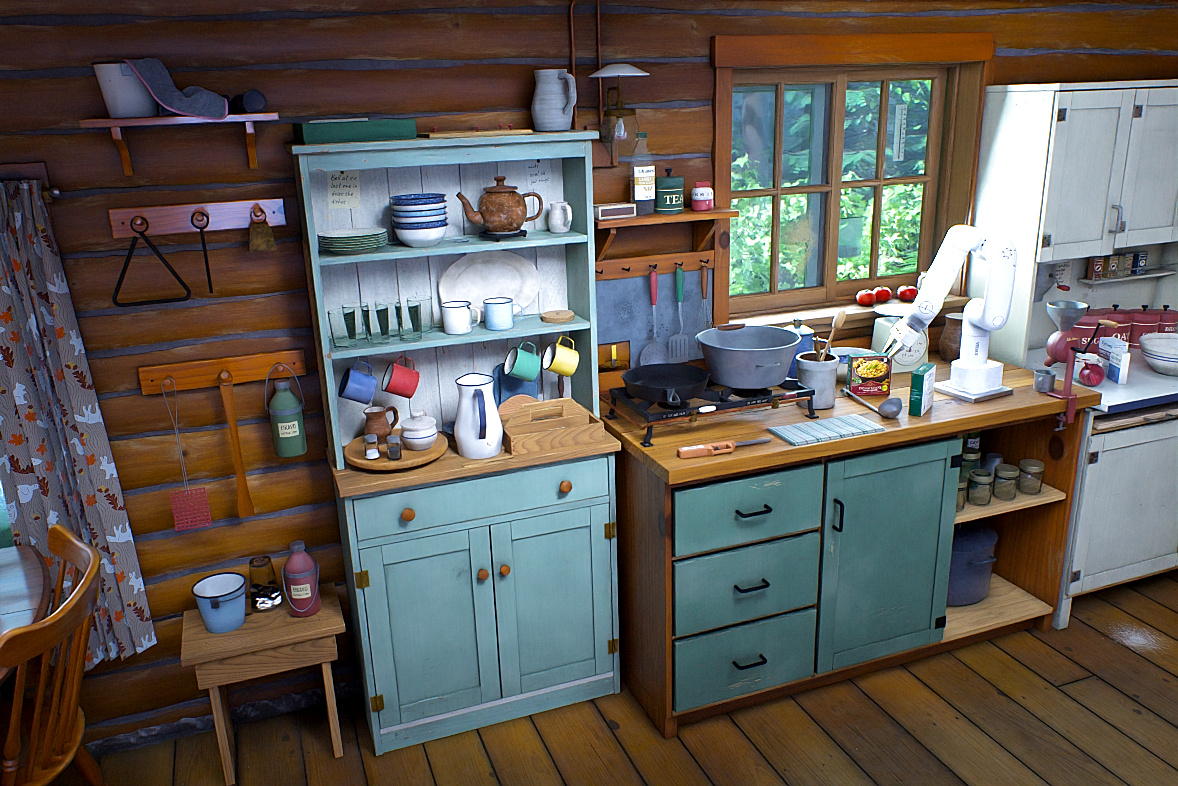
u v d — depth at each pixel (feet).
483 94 8.571
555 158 8.901
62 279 7.524
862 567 9.167
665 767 8.625
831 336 9.430
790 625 9.024
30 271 7.398
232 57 7.780
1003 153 10.325
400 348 8.261
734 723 9.218
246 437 8.706
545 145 8.189
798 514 8.668
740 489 8.353
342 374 8.770
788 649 9.103
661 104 9.239
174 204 7.886
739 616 8.767
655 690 9.051
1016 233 10.313
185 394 8.420
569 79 8.122
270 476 8.907
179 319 8.197
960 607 10.475
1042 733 8.897
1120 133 9.981
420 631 8.725
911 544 9.311
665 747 8.890
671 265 9.652
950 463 9.159
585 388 9.219
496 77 8.569
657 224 9.554
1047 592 10.449
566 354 8.868
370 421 8.556
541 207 8.629
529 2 8.498
